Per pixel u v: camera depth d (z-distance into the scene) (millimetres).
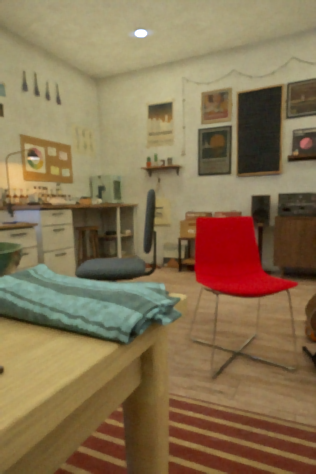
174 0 2949
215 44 3772
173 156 4407
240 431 1227
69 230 3481
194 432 1228
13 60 3441
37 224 2936
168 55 4021
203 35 3565
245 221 2014
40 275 453
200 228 1969
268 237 4032
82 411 326
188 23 3324
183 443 1172
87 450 1149
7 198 3335
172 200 4516
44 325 363
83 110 4499
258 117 3830
